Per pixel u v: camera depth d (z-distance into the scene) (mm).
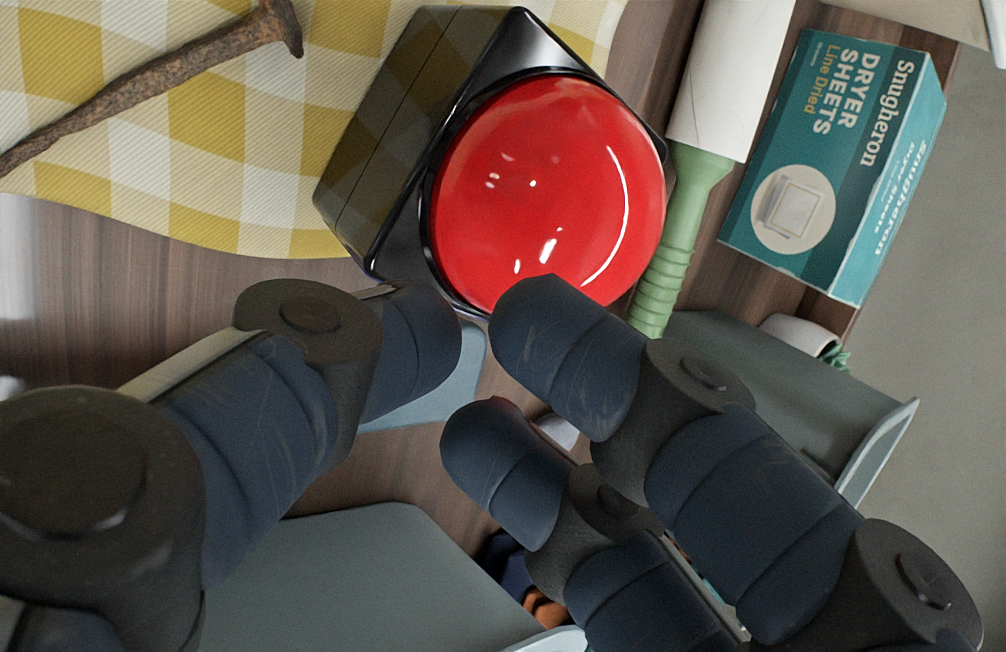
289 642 191
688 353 69
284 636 194
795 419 282
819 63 320
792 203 333
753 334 374
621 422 64
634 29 252
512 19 140
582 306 70
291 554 240
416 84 164
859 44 297
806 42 327
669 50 272
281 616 203
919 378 495
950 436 465
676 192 294
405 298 74
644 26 255
